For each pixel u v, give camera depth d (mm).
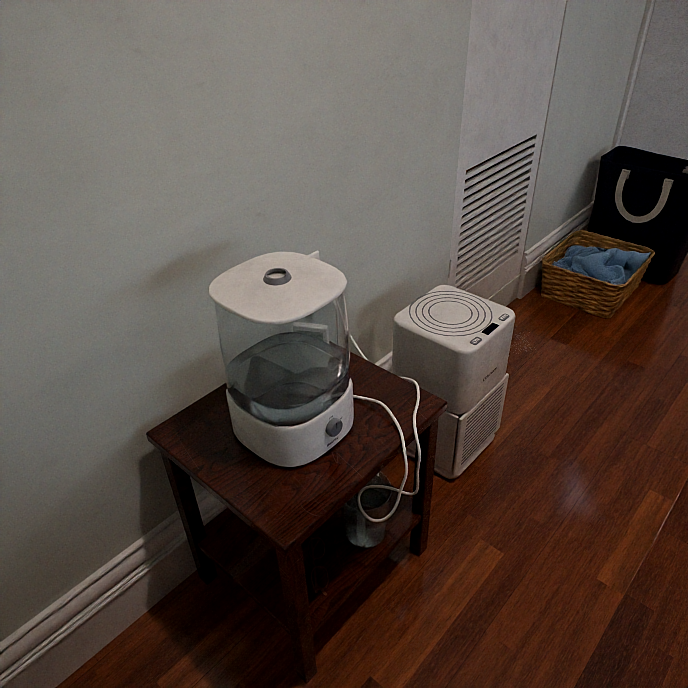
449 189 1521
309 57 1005
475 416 1394
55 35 701
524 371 1829
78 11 710
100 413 963
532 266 2126
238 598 1242
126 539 1121
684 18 2104
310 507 878
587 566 1280
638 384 1765
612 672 1101
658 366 1831
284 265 881
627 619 1182
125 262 890
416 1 1153
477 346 1247
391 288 1493
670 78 2223
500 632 1168
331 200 1190
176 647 1161
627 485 1457
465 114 1447
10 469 878
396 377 1120
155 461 1099
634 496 1429
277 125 1010
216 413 1052
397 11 1124
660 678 1090
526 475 1491
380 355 1583
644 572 1265
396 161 1304
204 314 1050
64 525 996
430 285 1643
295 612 949
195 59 849
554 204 2108
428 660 1128
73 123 756
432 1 1189
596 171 2307
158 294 958
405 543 1340
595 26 1800
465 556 1308
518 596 1228
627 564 1281
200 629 1190
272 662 1133
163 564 1206
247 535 1197
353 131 1161
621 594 1226
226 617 1209
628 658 1121
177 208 923
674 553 1300
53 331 845
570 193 2186
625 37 2010
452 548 1326
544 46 1614
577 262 2132
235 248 1046
